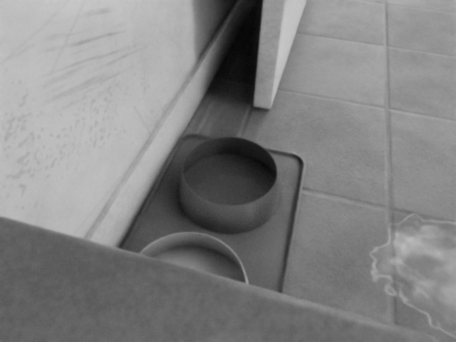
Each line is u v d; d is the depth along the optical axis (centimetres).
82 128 44.0
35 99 35.4
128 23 49.0
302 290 54.7
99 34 43.2
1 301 10.8
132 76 53.3
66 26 37.4
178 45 68.0
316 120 81.9
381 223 63.2
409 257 58.8
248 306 10.8
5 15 30.0
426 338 10.4
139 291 11.1
